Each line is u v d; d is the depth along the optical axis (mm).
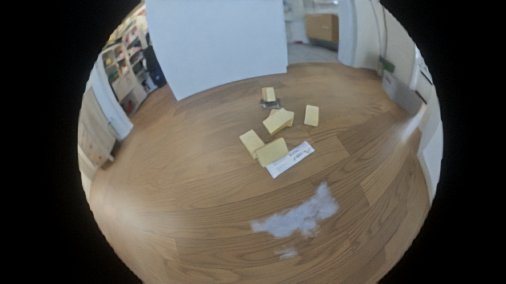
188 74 627
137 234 178
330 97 527
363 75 756
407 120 346
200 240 224
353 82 640
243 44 557
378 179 244
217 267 170
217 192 317
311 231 218
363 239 150
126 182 353
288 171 332
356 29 509
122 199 277
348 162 311
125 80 787
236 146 412
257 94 604
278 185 311
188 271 142
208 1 263
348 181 275
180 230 238
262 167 351
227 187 324
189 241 218
